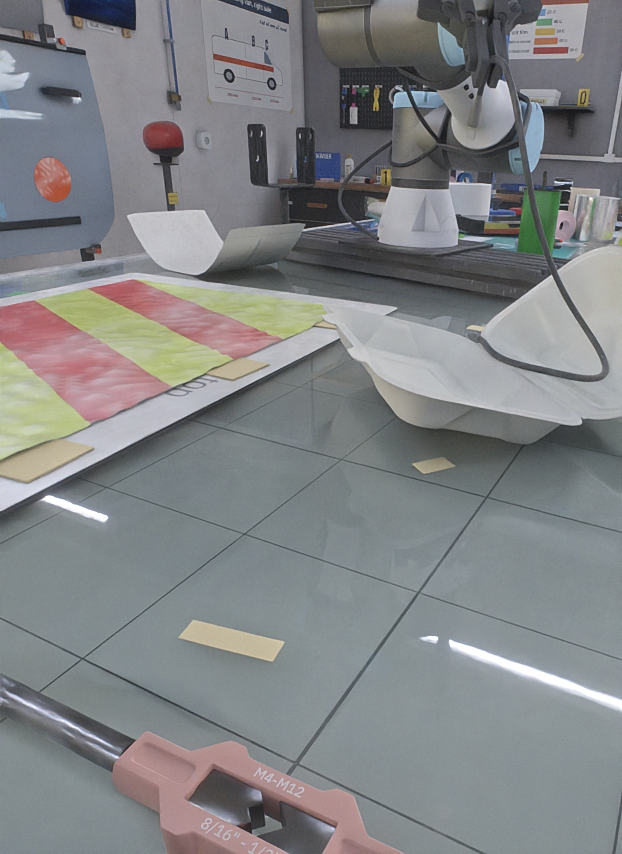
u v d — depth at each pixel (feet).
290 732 0.697
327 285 3.006
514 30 11.767
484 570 0.987
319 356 1.969
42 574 0.929
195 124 11.392
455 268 2.839
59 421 1.324
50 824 0.590
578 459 1.369
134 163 10.394
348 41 2.130
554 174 12.474
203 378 1.612
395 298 2.800
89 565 0.954
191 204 11.754
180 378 1.592
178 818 0.521
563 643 0.844
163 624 0.844
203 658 0.792
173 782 0.551
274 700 0.736
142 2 9.844
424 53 2.052
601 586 0.962
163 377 1.591
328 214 12.533
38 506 1.101
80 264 3.077
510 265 2.762
